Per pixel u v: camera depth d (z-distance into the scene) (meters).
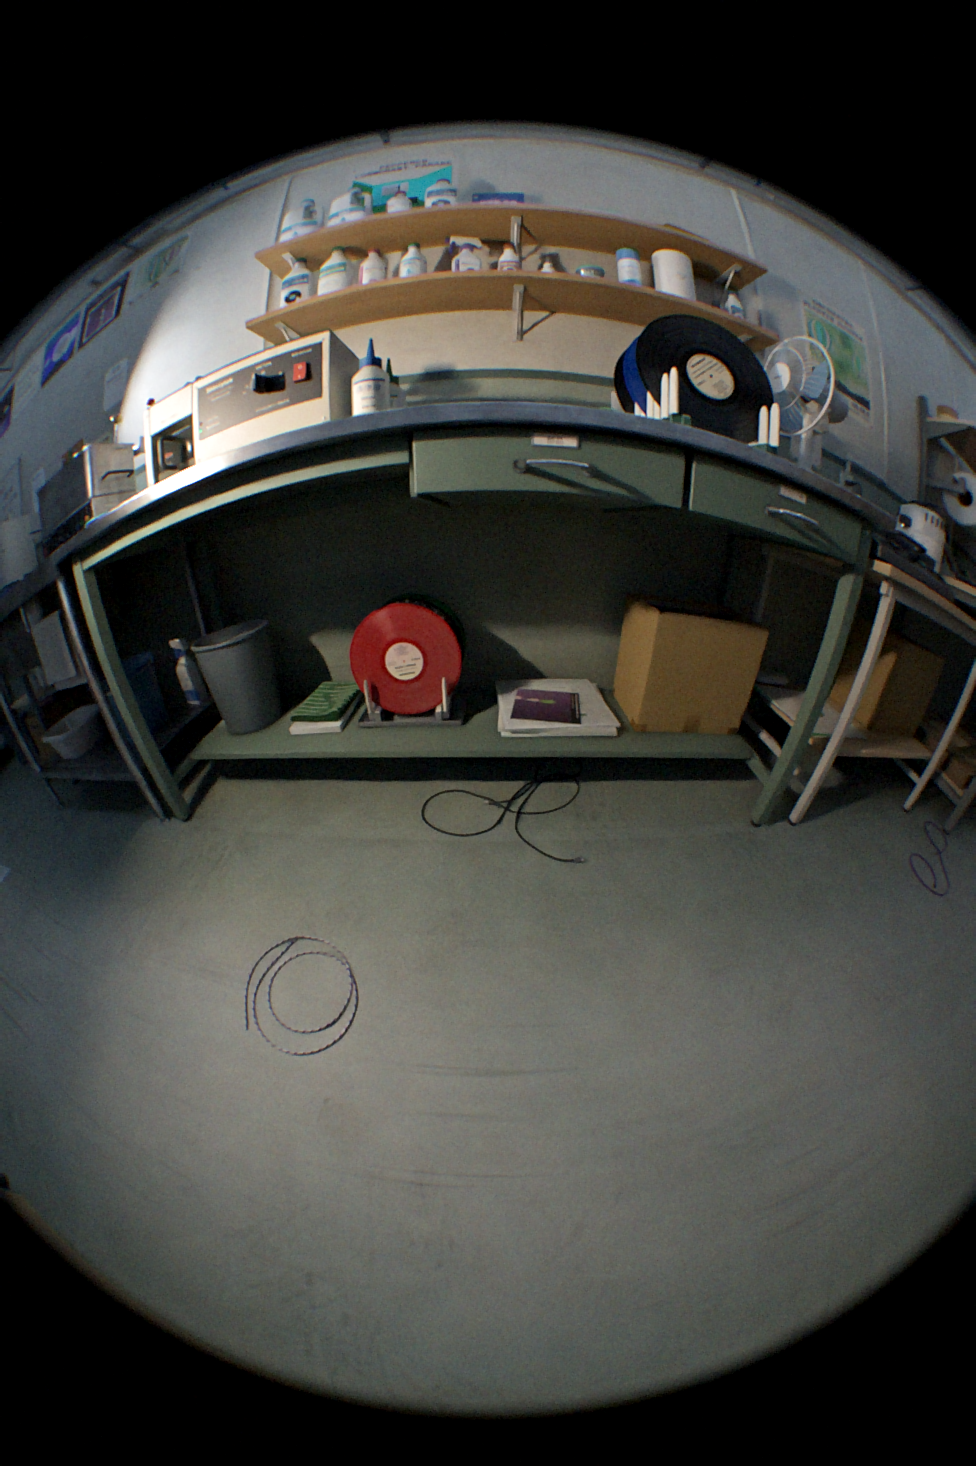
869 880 0.674
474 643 1.164
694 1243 0.184
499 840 0.877
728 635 0.790
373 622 0.867
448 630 0.881
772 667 1.159
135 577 0.918
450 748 0.908
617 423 0.351
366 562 0.997
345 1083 0.435
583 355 0.600
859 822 0.852
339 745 0.927
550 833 0.893
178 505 0.413
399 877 0.787
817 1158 0.228
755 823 0.866
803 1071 0.373
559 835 0.887
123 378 0.386
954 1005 0.307
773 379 0.348
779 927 0.627
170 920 0.634
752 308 0.353
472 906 0.729
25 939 0.447
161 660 1.144
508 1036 0.516
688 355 0.337
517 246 0.336
